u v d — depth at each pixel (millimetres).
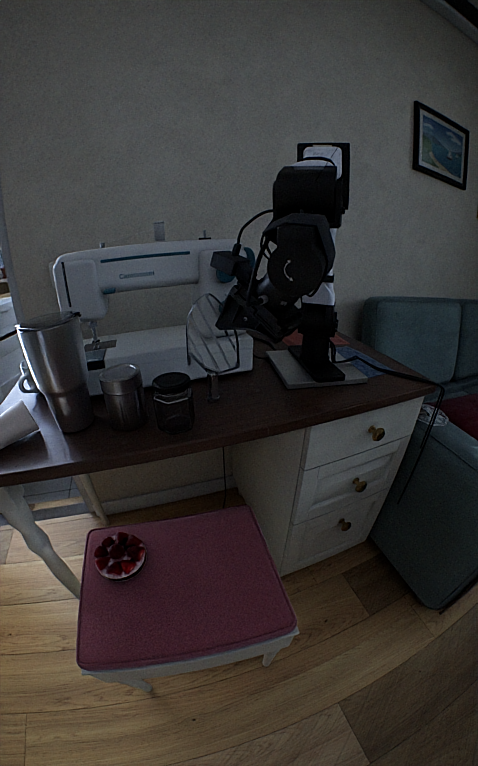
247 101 633
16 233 620
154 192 700
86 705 519
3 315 1310
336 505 724
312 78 630
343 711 521
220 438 456
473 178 970
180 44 495
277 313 374
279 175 277
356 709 520
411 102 732
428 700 496
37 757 367
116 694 563
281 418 494
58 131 530
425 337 1089
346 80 651
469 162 923
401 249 1040
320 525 761
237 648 423
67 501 1222
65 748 405
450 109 772
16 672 553
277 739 473
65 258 449
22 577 853
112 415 453
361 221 931
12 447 416
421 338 1084
